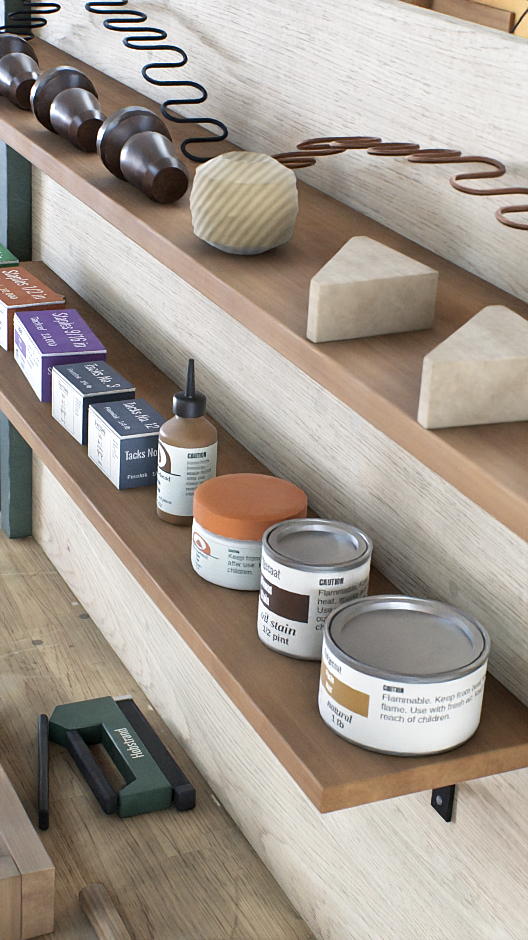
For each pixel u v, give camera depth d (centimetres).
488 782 110.6
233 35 134.3
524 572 103.2
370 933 130.9
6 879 135.5
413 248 109.1
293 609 107.2
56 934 139.8
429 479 113.0
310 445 130.2
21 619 190.5
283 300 96.6
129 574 176.4
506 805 108.8
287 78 126.0
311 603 106.7
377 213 115.3
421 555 115.4
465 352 78.8
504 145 99.5
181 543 123.9
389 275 90.4
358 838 130.8
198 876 148.2
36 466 205.4
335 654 98.8
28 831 141.5
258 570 116.4
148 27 142.9
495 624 107.3
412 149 103.6
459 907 116.6
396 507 118.0
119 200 116.5
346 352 88.5
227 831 154.7
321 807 95.5
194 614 113.6
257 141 132.5
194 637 111.6
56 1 175.5
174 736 169.3
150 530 125.7
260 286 99.0
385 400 82.1
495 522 105.7
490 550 106.7
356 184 117.7
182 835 153.7
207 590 117.0
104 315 173.6
